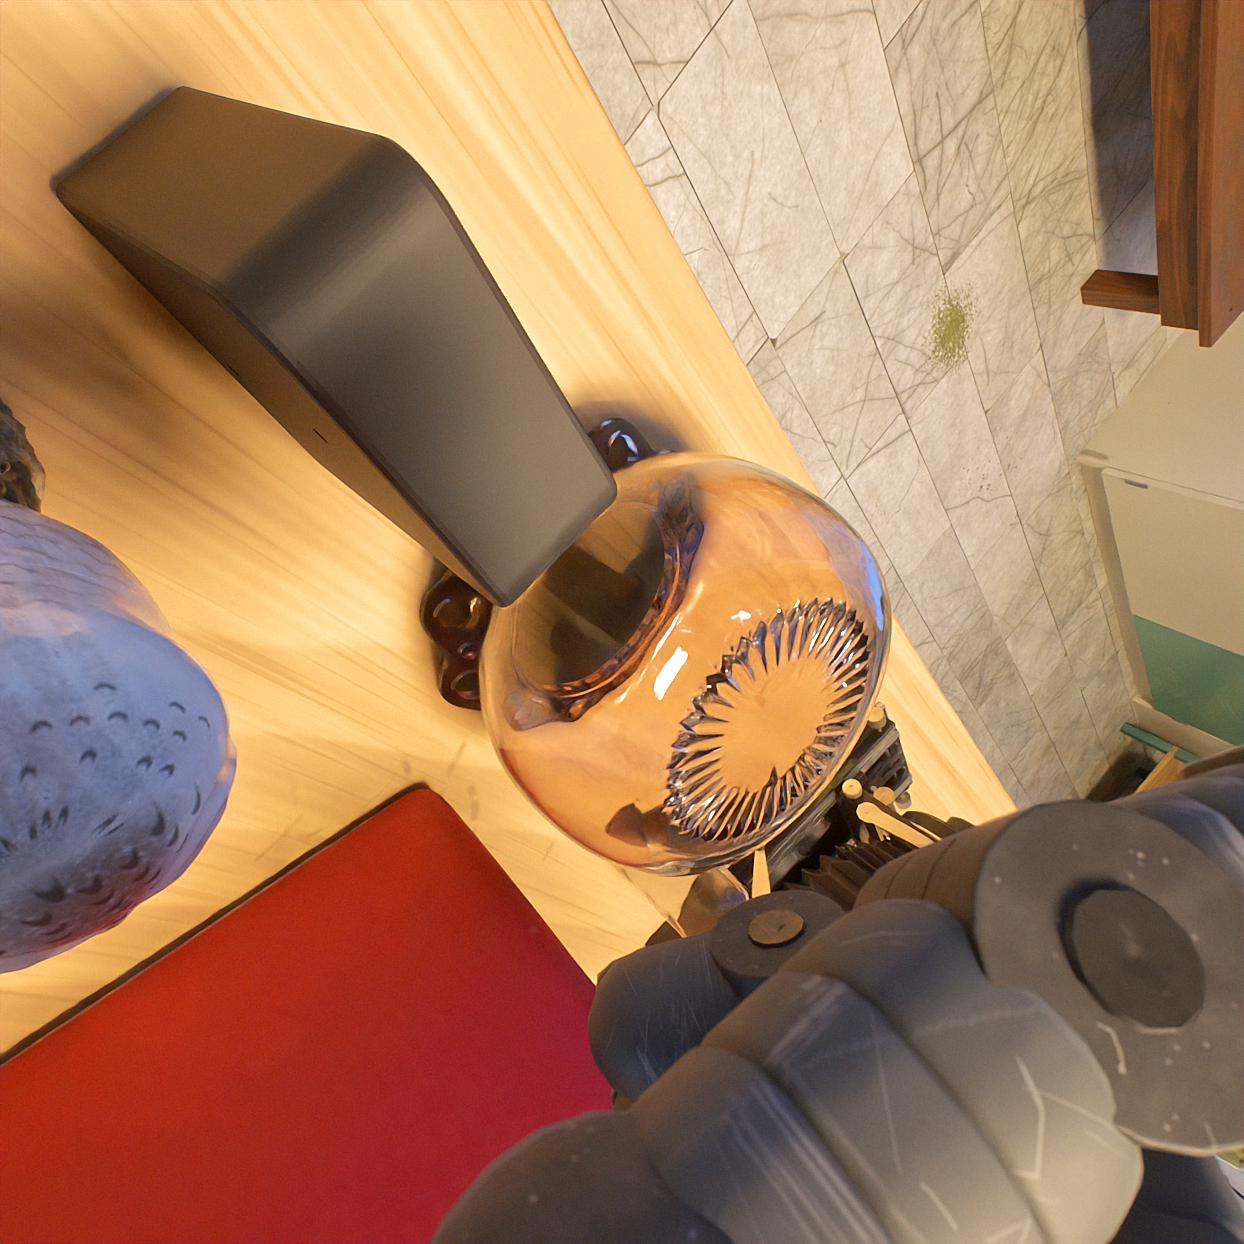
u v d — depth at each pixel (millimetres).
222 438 266
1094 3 1616
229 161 178
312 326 149
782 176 1369
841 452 1750
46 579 137
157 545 268
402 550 317
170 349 249
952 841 73
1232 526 2146
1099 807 68
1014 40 1541
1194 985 63
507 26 266
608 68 1138
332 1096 277
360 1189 257
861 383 1693
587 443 193
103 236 208
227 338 183
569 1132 60
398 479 170
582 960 505
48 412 240
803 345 1554
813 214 1438
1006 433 2080
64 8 213
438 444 172
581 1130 60
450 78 263
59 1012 320
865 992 62
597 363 332
